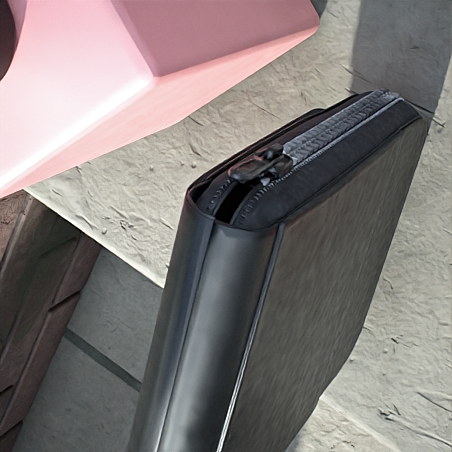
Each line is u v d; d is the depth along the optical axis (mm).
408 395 370
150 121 310
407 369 367
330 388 384
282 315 231
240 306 208
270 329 227
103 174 401
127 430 1177
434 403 366
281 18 309
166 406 219
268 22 299
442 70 328
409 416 373
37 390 1207
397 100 311
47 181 415
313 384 307
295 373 272
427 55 328
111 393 1171
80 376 1184
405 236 351
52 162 266
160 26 243
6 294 930
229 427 228
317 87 349
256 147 247
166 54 240
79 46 236
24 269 933
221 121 370
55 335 1139
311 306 256
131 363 1143
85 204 409
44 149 253
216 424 223
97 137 269
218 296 205
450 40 324
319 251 240
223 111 368
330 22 340
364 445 1038
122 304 1123
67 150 259
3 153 258
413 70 332
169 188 389
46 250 950
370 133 273
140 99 243
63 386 1201
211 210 208
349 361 377
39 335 1098
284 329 238
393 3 328
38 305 1027
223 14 276
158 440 223
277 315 227
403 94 336
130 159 393
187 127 377
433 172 340
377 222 310
